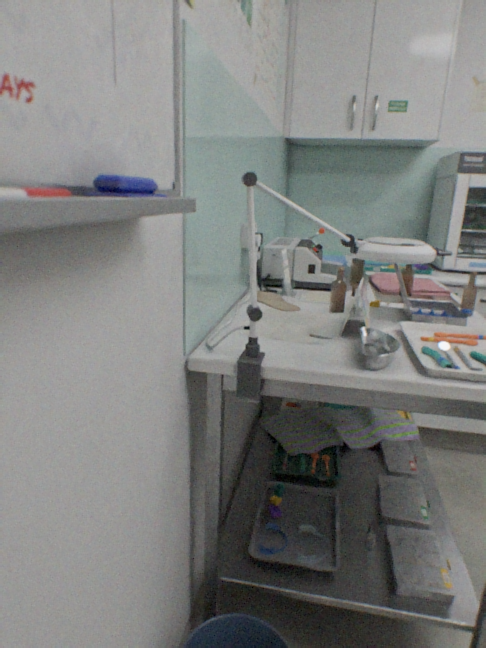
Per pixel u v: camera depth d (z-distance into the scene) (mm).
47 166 418
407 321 1249
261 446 1751
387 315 1306
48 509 488
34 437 452
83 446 550
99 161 509
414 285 1730
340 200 2560
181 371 918
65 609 543
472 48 2247
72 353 507
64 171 445
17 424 424
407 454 1667
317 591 1117
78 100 458
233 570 1170
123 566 709
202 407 1116
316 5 2041
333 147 2490
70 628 559
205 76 880
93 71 480
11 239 394
